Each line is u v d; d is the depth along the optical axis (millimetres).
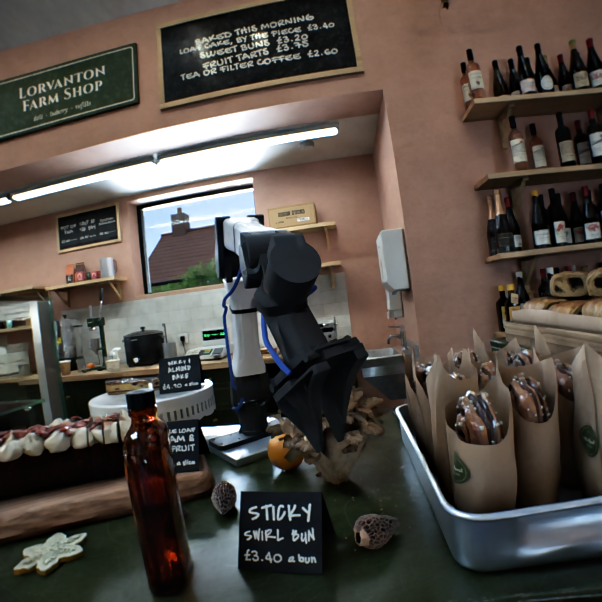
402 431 702
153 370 2628
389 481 578
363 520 415
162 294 3244
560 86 1915
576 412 404
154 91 2199
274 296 440
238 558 406
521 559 336
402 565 376
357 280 3085
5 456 532
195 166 2866
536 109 1903
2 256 3411
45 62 2276
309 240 3119
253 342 783
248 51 2126
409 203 2061
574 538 335
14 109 2276
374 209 3066
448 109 2033
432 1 2032
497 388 414
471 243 2031
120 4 2160
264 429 824
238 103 2148
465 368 528
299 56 2097
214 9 2159
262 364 799
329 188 3099
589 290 583
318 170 3106
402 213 2075
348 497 545
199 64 2156
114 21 2225
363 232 3077
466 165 2028
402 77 2056
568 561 337
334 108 2244
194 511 547
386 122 2138
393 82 2061
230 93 2128
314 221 2923
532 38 1979
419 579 351
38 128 2257
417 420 614
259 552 403
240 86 2122
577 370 400
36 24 2204
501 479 357
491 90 2008
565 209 1976
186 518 527
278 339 458
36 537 491
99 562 427
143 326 3254
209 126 2266
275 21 2109
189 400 833
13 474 535
